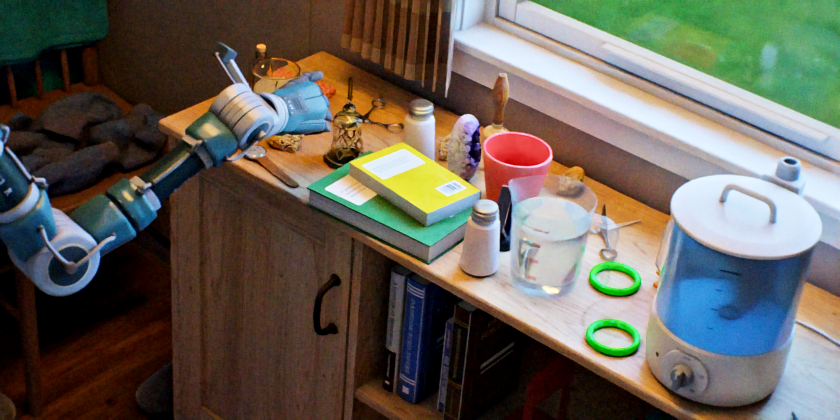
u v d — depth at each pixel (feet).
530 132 8.367
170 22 10.121
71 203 9.140
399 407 8.068
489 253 7.226
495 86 7.964
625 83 8.040
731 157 7.457
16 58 9.824
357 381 8.157
